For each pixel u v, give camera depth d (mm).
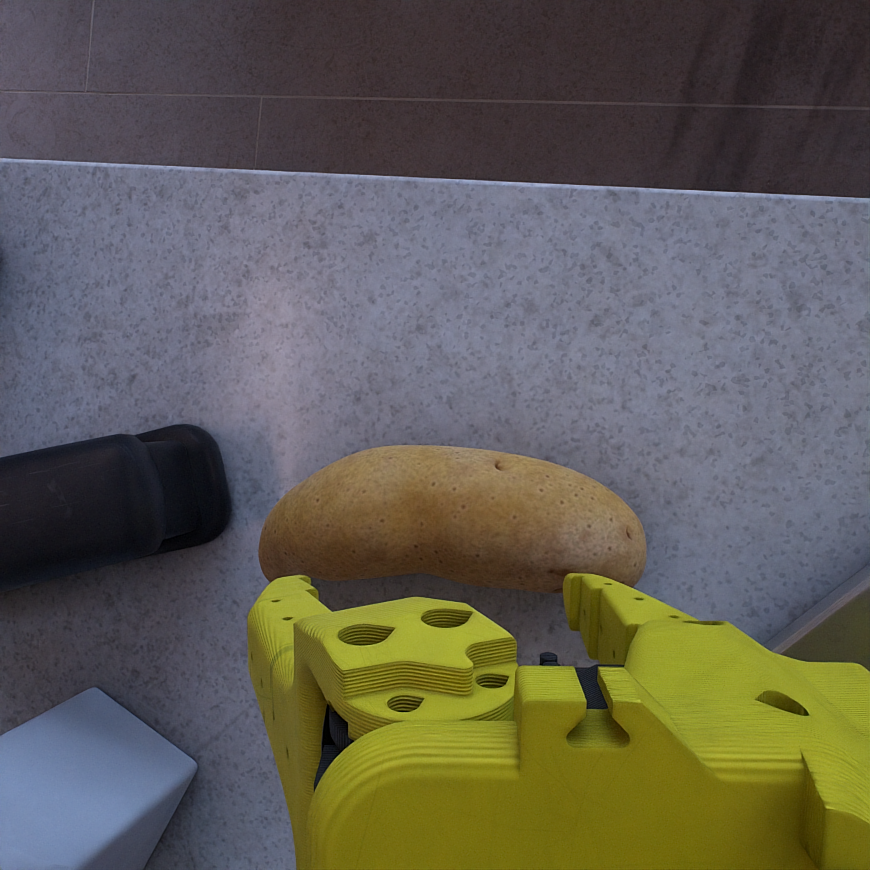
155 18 1245
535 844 61
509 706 73
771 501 195
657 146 1058
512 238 209
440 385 215
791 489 194
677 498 200
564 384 207
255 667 124
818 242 191
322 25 1174
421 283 216
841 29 998
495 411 212
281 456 228
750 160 1029
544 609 210
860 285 189
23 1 1307
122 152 1266
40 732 215
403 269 217
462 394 214
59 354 246
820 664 92
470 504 179
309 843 63
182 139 1238
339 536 187
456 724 63
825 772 60
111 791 208
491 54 1111
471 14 1117
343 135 1170
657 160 1058
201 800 237
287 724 99
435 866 62
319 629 83
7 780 195
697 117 1044
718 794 61
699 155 1044
